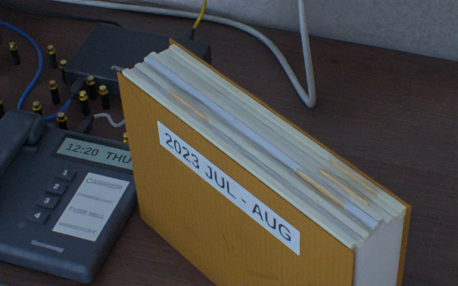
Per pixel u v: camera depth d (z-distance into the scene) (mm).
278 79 1234
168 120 893
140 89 908
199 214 944
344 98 1202
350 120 1173
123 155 1102
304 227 794
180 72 919
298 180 814
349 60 1255
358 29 1280
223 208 895
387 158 1123
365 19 1266
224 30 1314
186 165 911
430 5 1217
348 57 1260
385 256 805
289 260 844
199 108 880
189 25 1326
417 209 1064
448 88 1207
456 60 1260
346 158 1126
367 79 1226
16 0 1390
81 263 991
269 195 813
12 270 1027
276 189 803
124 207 1049
